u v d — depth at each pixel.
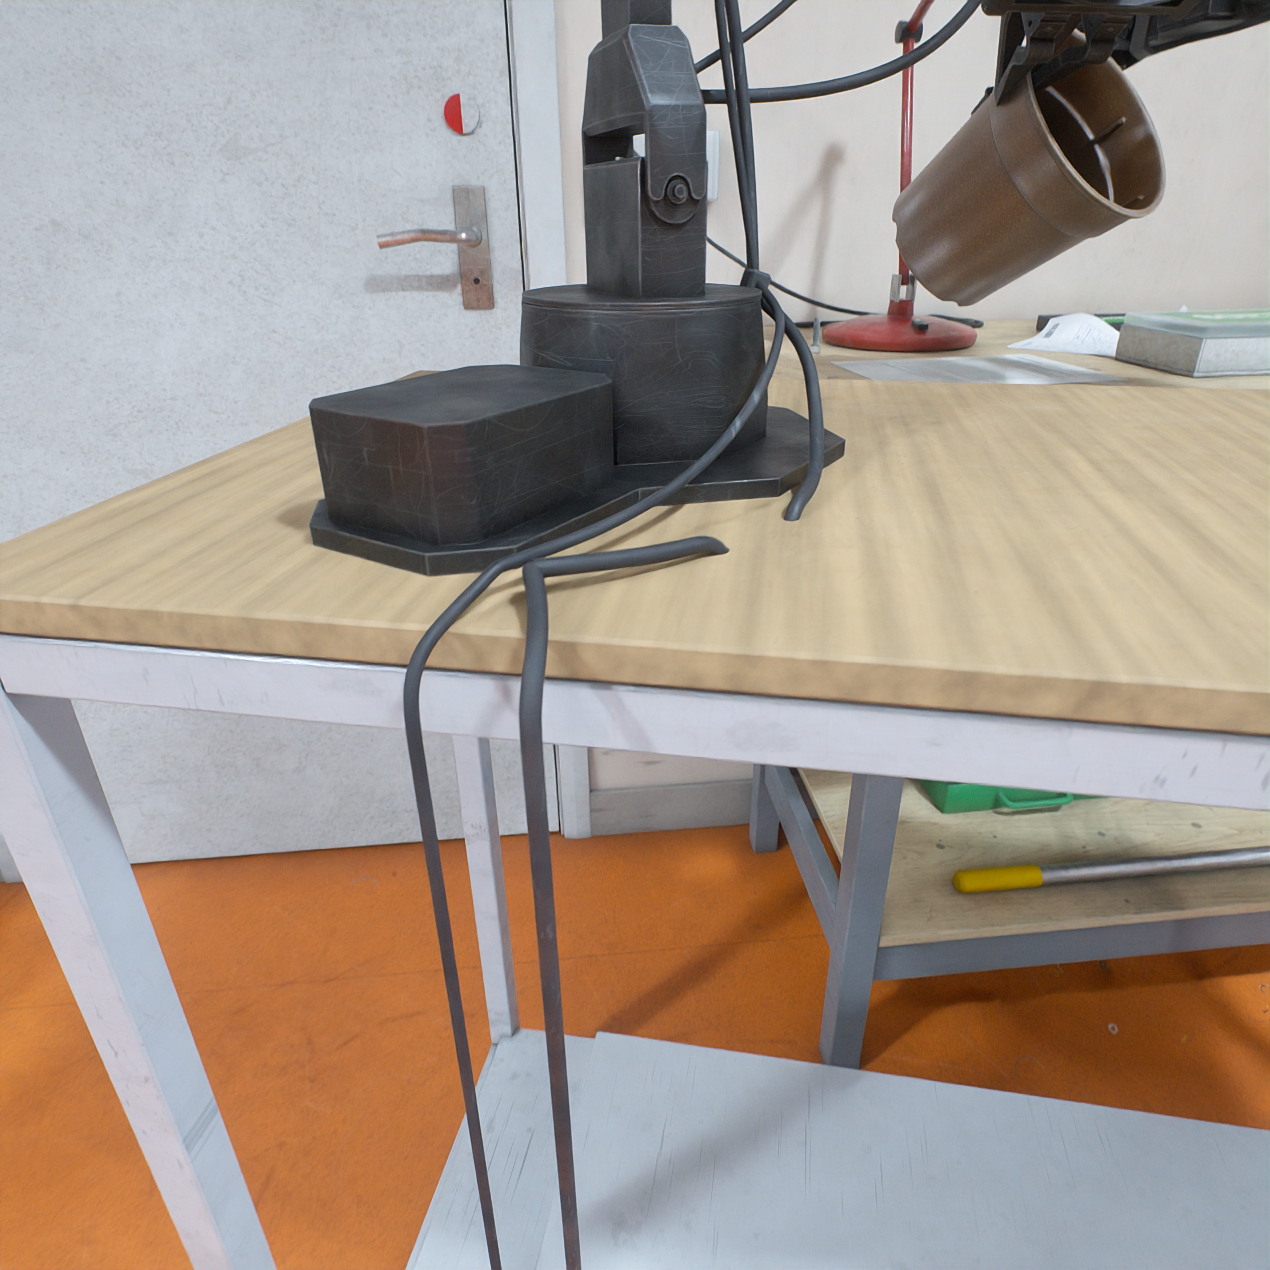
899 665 0.254
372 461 0.318
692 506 0.386
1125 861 1.136
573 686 0.279
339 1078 1.163
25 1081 1.162
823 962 1.334
